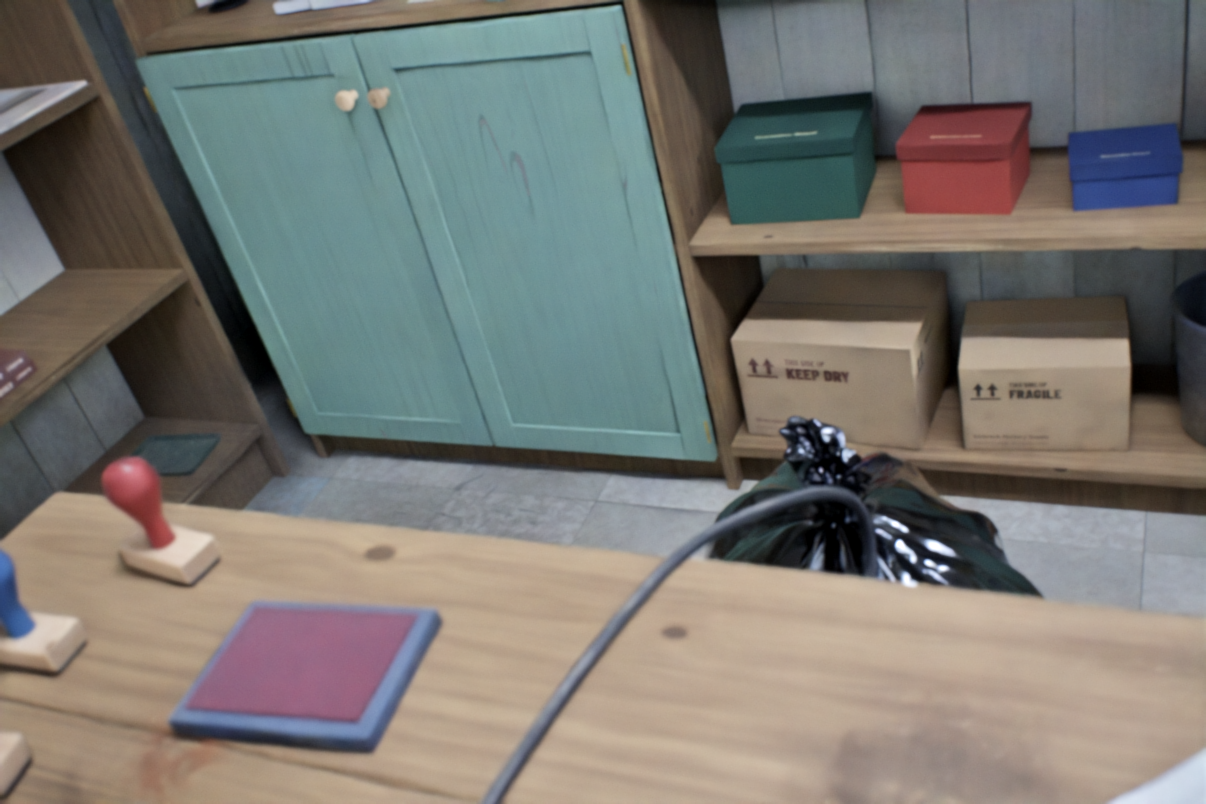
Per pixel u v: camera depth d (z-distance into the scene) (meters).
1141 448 1.801
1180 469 1.745
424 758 0.515
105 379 2.406
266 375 2.840
